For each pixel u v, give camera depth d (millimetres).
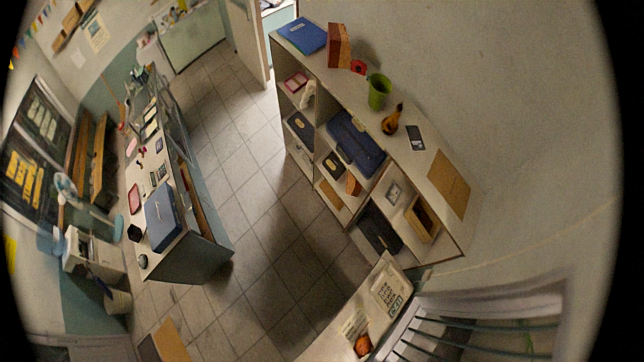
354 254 1764
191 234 974
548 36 166
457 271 556
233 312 1512
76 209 1042
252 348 1391
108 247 1285
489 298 328
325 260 1742
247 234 1817
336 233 1844
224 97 2541
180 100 2562
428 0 512
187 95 2598
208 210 1527
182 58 2658
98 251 1081
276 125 2335
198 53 2869
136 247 832
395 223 978
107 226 1634
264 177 2062
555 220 174
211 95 2569
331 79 879
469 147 659
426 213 993
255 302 1567
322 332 746
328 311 1557
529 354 116
